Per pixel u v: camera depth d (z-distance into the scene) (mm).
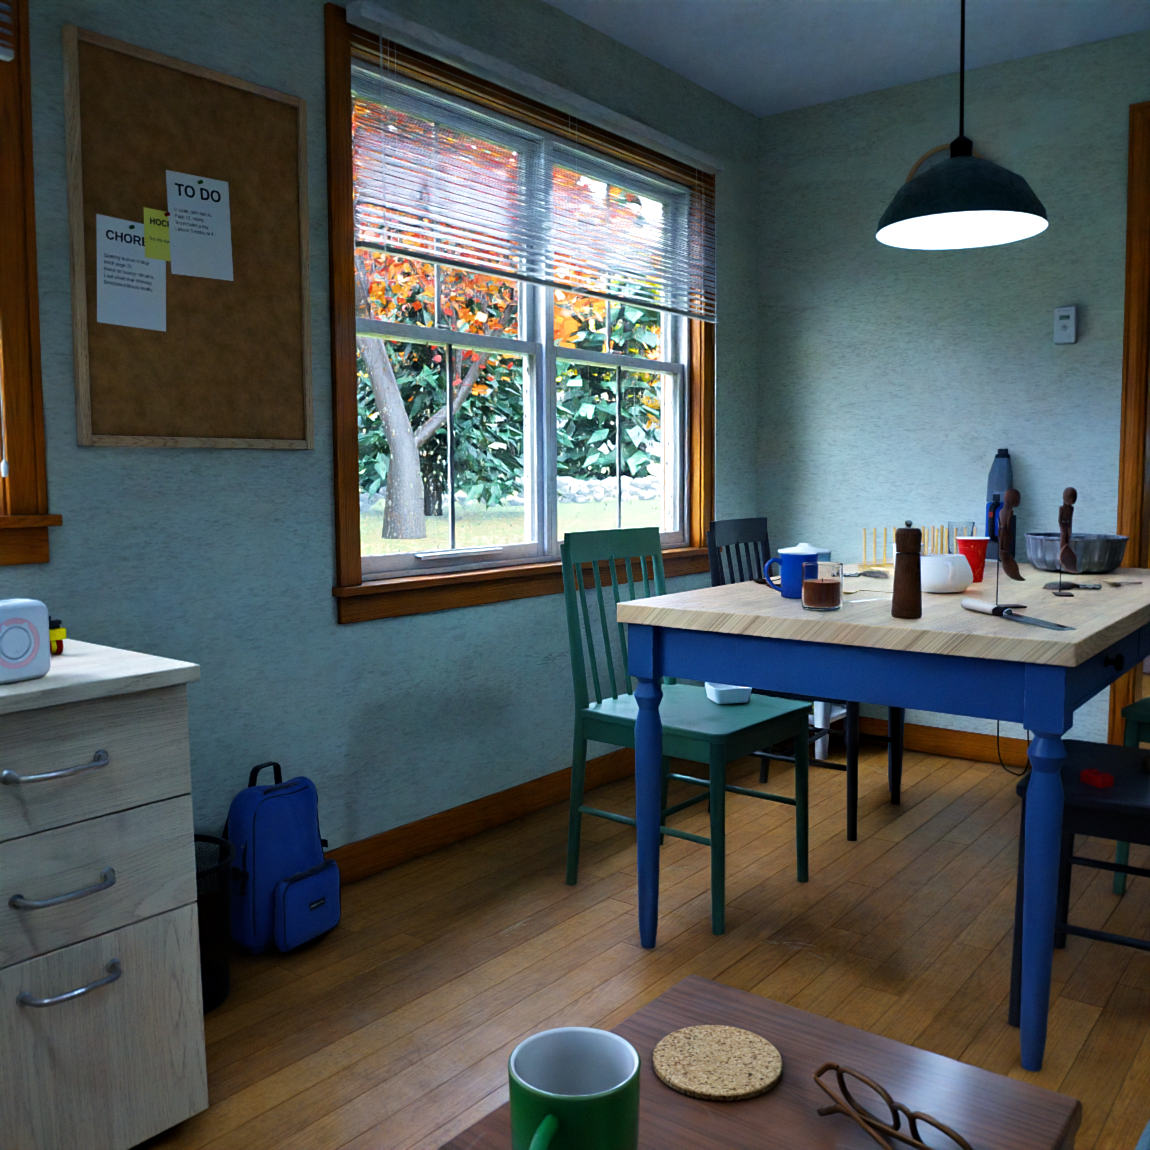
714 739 2280
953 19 3153
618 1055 669
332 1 2450
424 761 2824
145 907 1526
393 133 2555
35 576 1986
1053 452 3484
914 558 1920
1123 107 3267
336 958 2214
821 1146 705
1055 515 3495
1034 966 1742
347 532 2559
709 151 3783
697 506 3860
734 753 2344
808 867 2717
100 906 1471
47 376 1983
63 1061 1437
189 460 2230
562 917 2420
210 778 2310
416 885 2615
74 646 1725
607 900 2516
